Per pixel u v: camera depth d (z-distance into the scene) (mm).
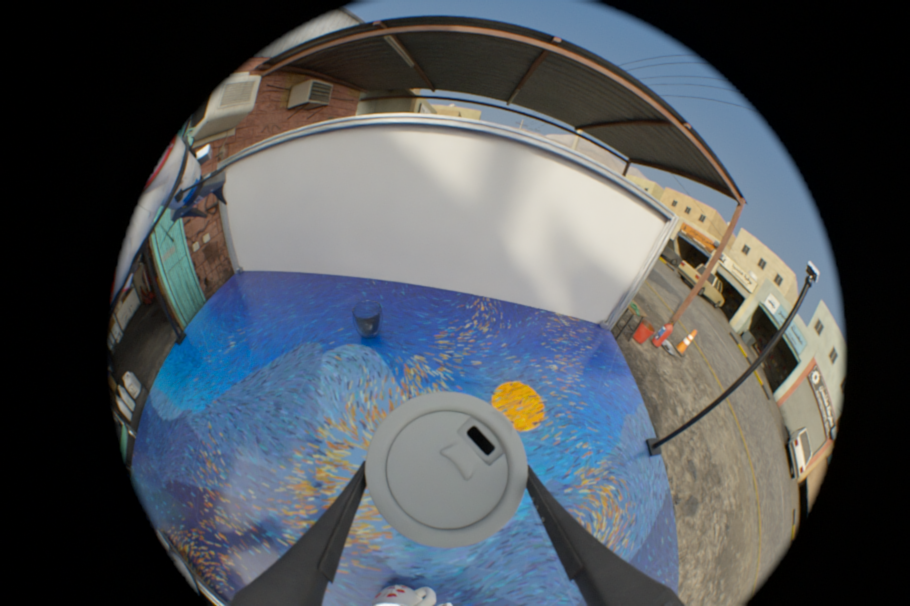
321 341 556
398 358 585
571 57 596
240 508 206
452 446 118
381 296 741
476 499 108
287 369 467
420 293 796
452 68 1500
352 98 2148
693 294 2427
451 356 631
